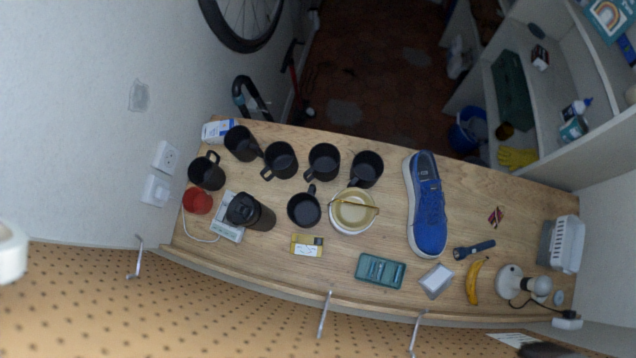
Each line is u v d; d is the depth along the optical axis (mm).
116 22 347
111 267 289
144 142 547
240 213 520
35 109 237
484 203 683
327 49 1977
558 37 709
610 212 460
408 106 1777
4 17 117
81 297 165
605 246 455
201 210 695
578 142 436
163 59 529
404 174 711
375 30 2012
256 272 688
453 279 634
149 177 575
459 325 507
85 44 297
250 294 430
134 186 539
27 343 67
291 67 1299
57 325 105
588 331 322
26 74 199
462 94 1462
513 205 670
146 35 443
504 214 666
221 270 638
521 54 723
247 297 404
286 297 568
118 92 422
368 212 553
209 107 815
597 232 510
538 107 650
